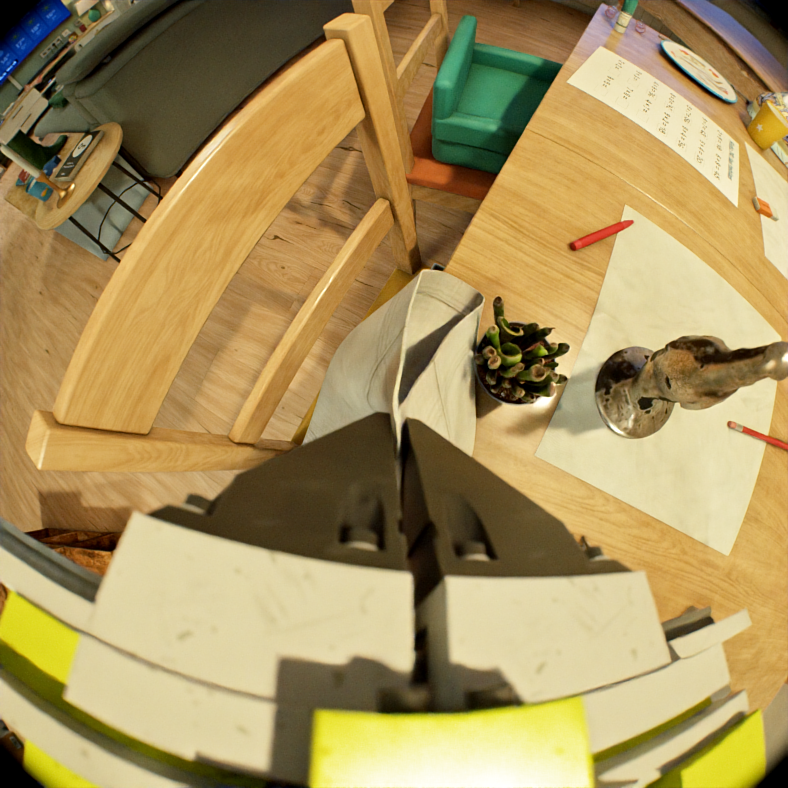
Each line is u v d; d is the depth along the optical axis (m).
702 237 0.290
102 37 0.419
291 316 1.083
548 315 0.286
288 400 1.053
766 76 0.320
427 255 1.086
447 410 0.165
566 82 0.322
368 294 1.079
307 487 0.063
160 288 0.189
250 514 0.052
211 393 1.068
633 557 0.257
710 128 0.309
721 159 0.301
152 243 0.165
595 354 0.279
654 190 0.298
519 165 0.305
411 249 0.516
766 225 0.287
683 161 0.302
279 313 1.086
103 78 0.528
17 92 1.057
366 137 0.295
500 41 1.233
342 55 0.188
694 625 0.056
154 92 0.745
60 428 0.152
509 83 0.540
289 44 1.087
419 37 0.440
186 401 1.069
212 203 0.189
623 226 0.283
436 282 0.264
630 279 0.286
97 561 0.740
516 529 0.064
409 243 0.497
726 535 0.250
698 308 0.279
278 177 0.226
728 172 0.298
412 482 0.083
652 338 0.278
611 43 0.339
